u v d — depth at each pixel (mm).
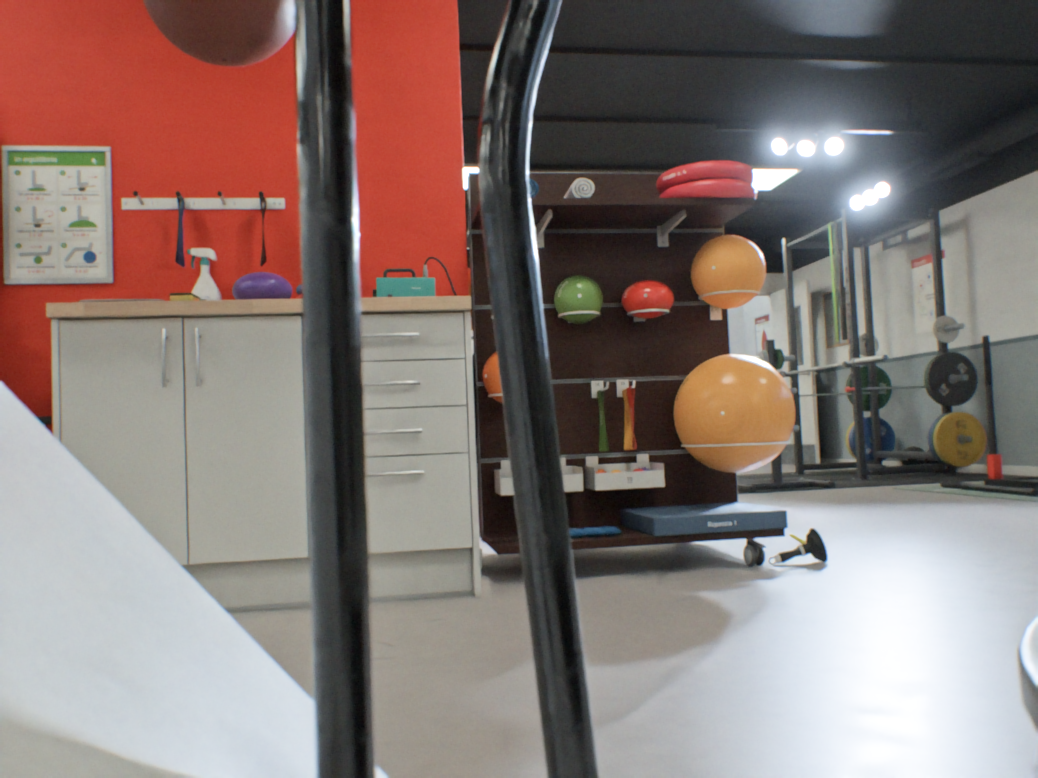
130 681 400
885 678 1663
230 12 1752
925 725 1400
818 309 10131
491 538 3129
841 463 8420
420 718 1541
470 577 2743
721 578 2837
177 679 445
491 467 3315
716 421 3056
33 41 3131
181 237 3111
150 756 361
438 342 2703
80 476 573
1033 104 6206
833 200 9303
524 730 1456
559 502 667
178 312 2550
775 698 1570
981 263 7388
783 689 1621
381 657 1988
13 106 3109
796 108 6543
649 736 1402
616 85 5965
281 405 2619
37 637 361
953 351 7785
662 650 1945
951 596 2399
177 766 374
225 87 3227
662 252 3467
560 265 3400
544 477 663
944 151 7182
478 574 2683
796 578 2779
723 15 5016
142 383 2562
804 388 9933
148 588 514
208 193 3197
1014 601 2301
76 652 379
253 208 3213
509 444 676
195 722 423
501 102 675
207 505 2571
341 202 454
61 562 440
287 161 3247
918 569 2851
